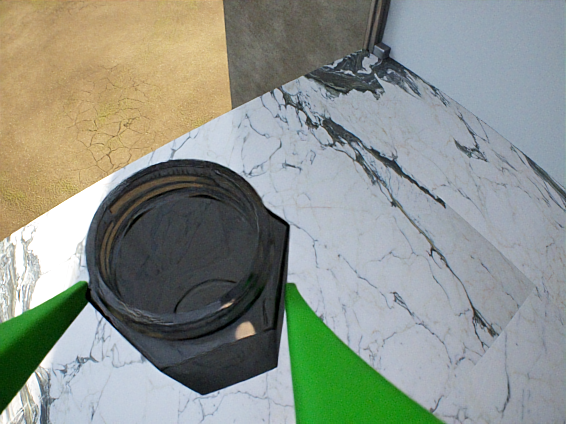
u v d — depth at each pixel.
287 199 0.635
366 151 0.701
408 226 0.611
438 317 0.523
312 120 0.743
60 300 0.113
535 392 0.452
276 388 0.467
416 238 0.598
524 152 0.713
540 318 0.517
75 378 0.458
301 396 0.072
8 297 0.516
